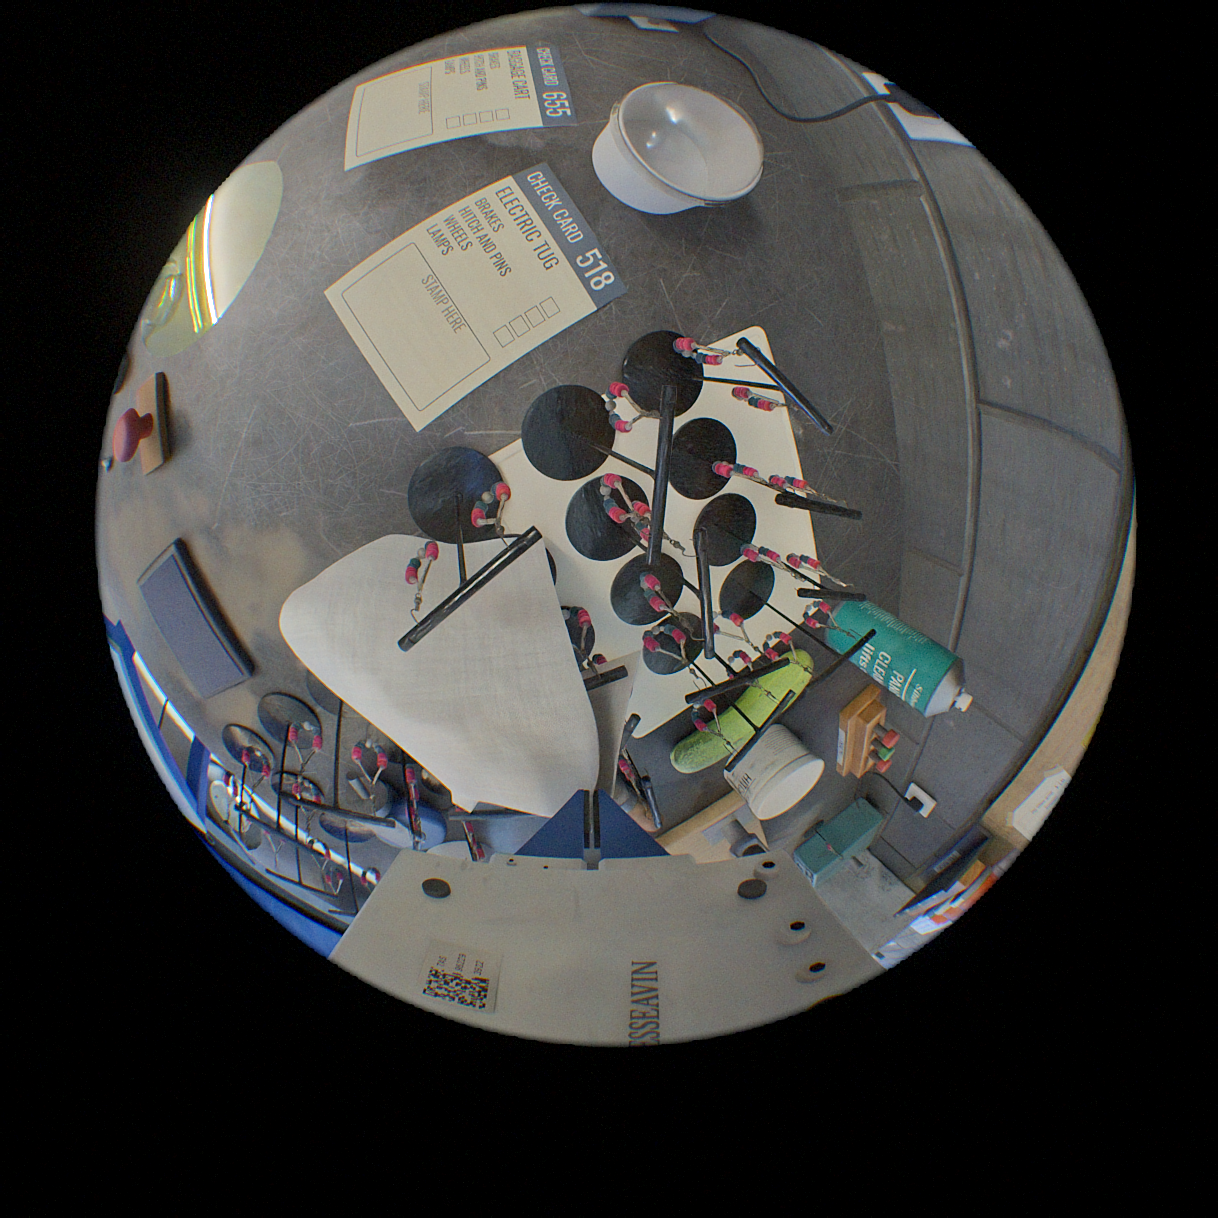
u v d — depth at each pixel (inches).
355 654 6.73
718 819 18.63
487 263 8.49
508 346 9.36
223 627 7.96
